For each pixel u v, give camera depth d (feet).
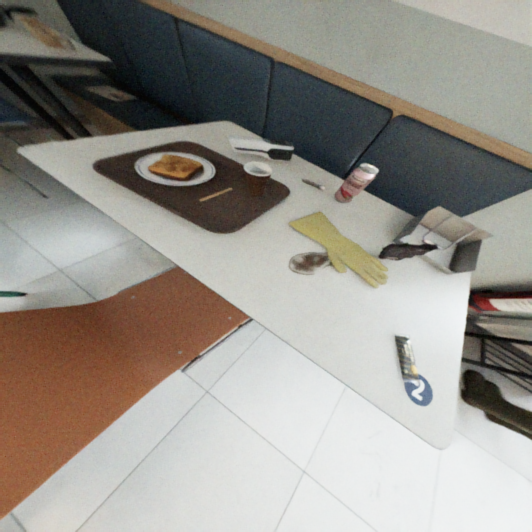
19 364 0.824
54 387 0.845
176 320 1.502
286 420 2.285
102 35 2.937
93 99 3.208
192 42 2.218
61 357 0.965
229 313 1.607
